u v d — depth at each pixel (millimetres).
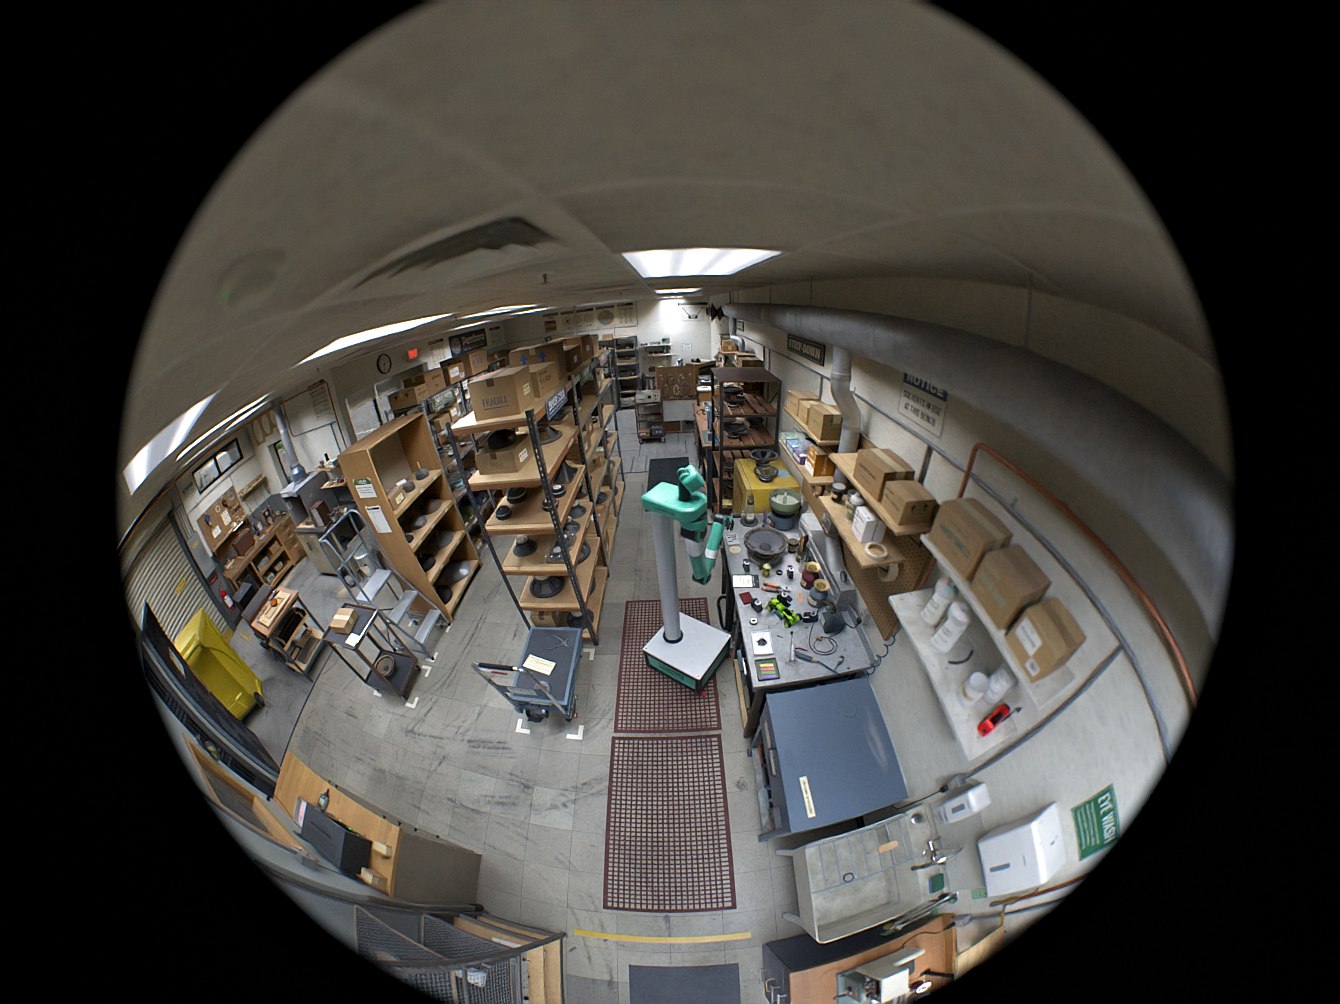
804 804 981
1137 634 204
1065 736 335
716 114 174
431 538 3191
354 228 203
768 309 2342
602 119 173
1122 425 215
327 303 424
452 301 1293
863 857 858
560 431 2623
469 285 999
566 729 2134
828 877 812
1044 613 494
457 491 3471
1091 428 292
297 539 3602
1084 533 430
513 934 535
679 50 81
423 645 2685
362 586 3313
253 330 251
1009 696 636
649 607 3204
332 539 3270
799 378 2656
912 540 1220
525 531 2177
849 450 1722
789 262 1223
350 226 192
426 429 2807
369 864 421
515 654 2715
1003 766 533
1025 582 578
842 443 1736
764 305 2519
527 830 1398
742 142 231
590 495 3101
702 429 4621
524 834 1367
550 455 2250
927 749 986
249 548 2499
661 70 106
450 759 1757
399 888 410
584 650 2786
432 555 2968
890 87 77
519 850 1250
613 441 4365
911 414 1282
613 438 4444
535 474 2017
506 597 3324
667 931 820
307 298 321
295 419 2757
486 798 1550
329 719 1662
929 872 522
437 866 754
